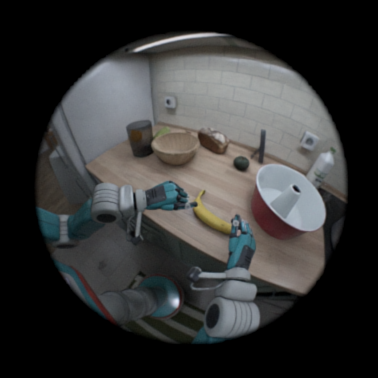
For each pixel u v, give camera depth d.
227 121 0.634
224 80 0.488
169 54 0.490
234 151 0.643
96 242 1.090
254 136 0.606
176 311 0.671
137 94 0.633
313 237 0.307
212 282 0.927
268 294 0.443
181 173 0.505
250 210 0.392
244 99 0.507
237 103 0.539
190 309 0.758
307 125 0.406
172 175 0.495
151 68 0.604
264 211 0.305
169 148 0.614
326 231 0.309
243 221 0.218
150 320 0.664
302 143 0.445
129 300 0.270
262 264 0.272
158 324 0.647
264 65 0.346
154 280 0.803
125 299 0.261
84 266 0.886
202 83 0.550
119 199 0.201
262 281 0.256
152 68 0.602
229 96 0.535
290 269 0.250
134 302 0.293
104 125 0.559
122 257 1.029
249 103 0.508
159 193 0.224
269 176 0.426
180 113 0.749
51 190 1.530
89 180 0.610
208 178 0.490
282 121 0.472
